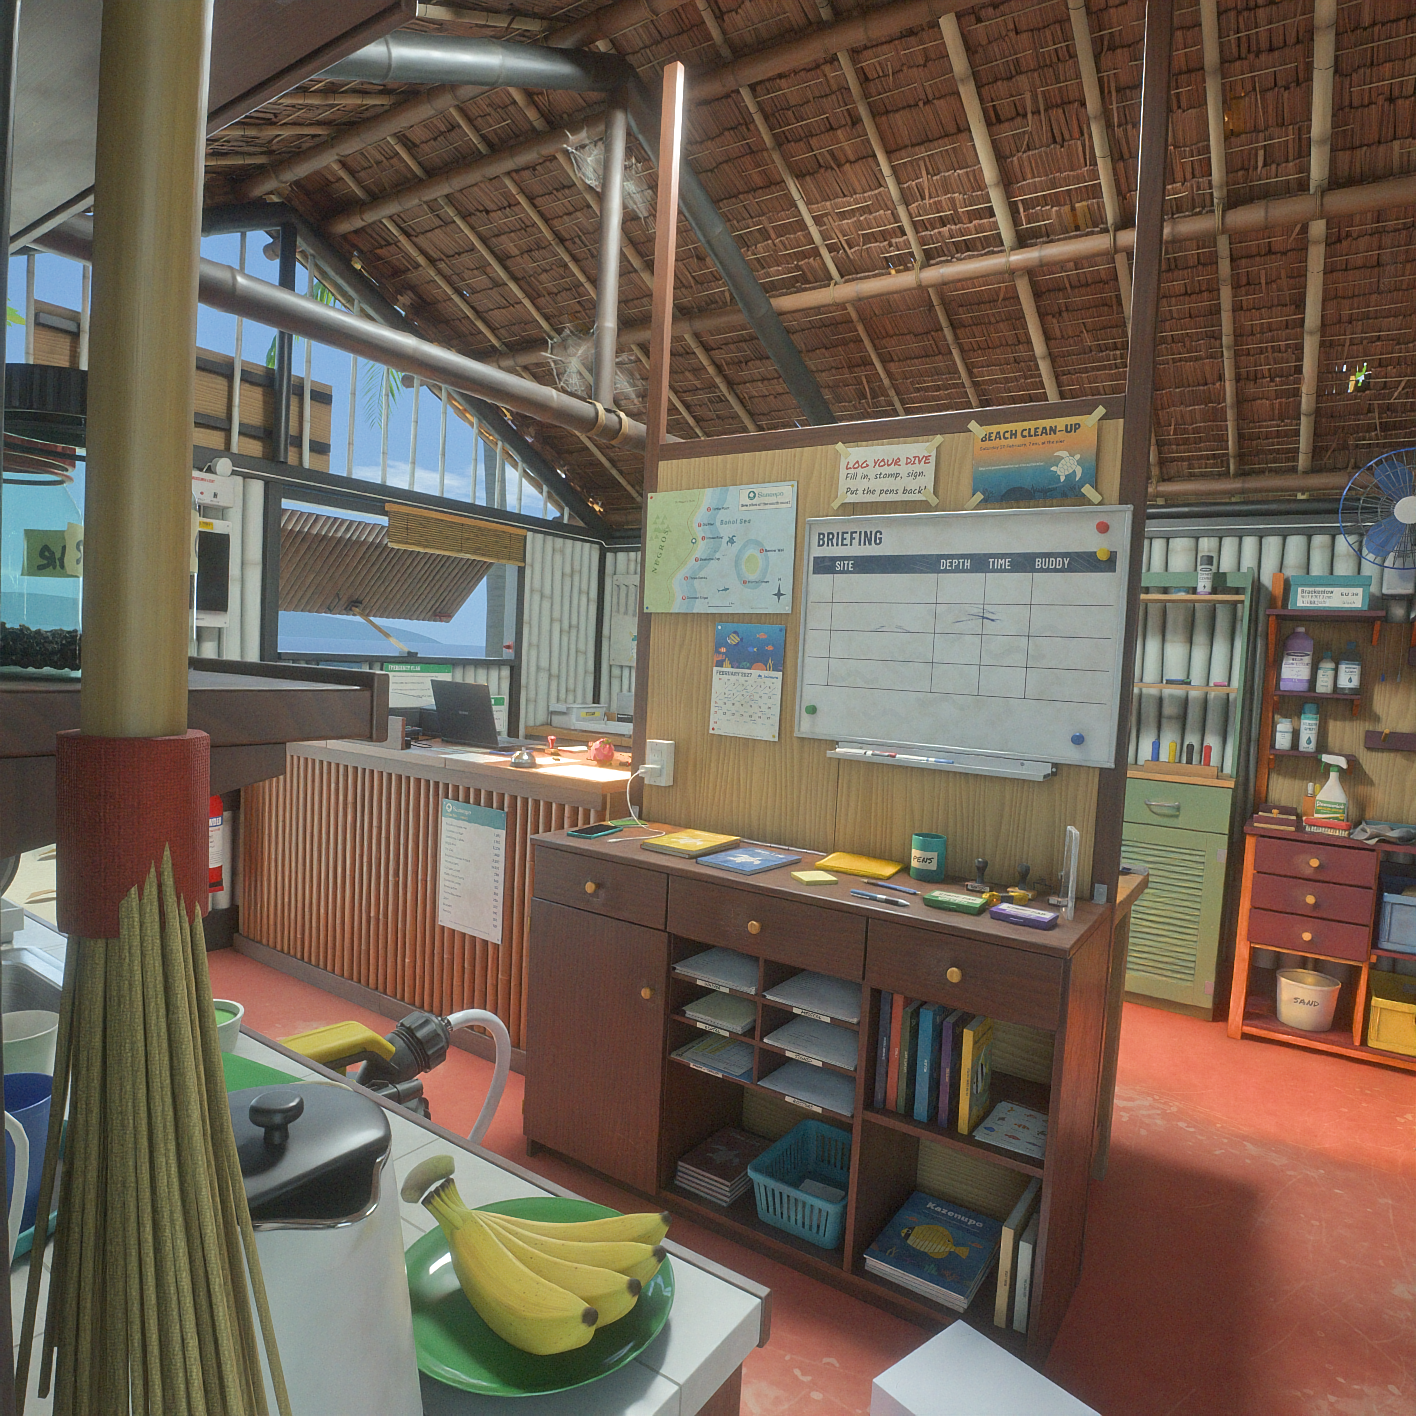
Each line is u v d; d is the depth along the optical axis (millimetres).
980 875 1907
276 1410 371
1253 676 3698
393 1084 1322
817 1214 1893
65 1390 172
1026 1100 1868
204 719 295
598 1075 2168
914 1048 1812
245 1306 202
